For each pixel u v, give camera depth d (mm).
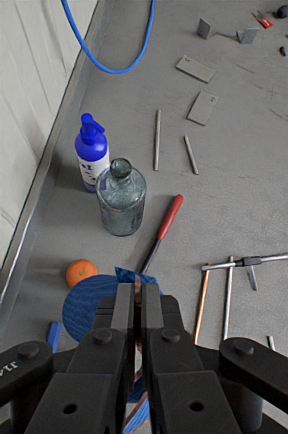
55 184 613
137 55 734
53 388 63
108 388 63
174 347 84
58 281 552
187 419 55
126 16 773
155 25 770
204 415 56
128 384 100
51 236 578
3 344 513
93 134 462
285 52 767
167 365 77
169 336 87
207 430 53
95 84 699
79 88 642
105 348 84
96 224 591
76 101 640
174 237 592
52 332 508
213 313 550
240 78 731
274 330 547
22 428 80
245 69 741
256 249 594
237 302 559
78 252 571
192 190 627
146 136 662
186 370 75
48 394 62
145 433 484
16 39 403
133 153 646
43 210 580
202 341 533
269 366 77
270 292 569
